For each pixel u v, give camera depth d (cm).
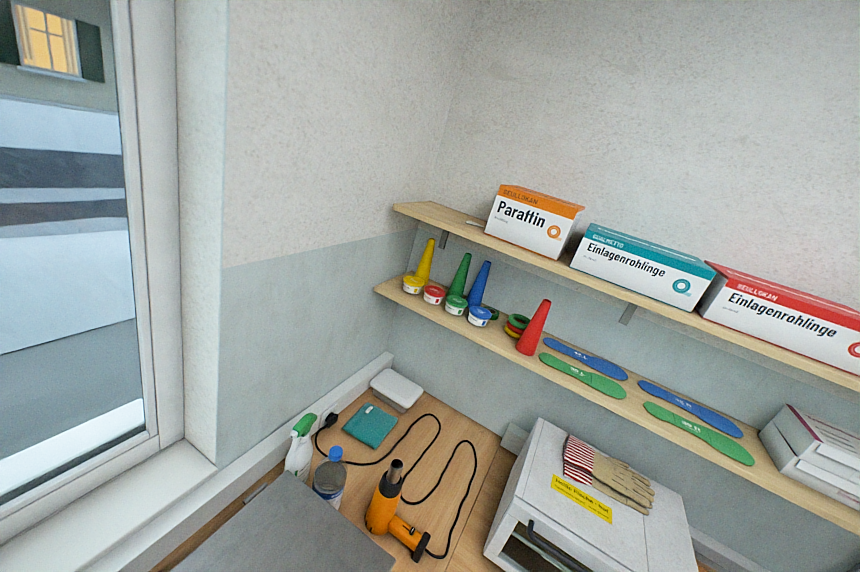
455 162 122.1
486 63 109.6
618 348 111.9
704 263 85.8
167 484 81.8
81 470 73.2
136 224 63.3
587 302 112.9
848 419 89.9
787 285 89.1
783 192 85.3
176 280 73.7
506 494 103.8
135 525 73.2
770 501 102.5
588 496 92.0
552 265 89.7
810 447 78.9
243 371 84.0
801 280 87.6
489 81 110.5
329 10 64.5
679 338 103.2
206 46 54.3
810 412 93.1
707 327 77.3
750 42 81.7
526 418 133.6
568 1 96.0
